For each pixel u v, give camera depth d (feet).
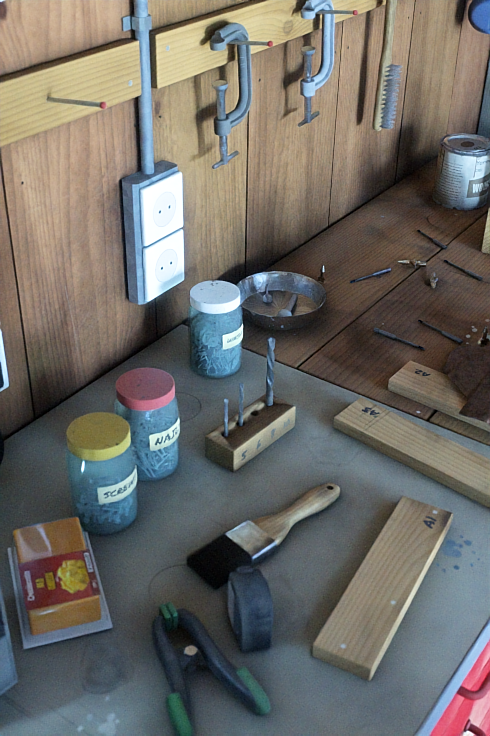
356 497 3.818
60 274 4.059
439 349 4.771
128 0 3.842
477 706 4.206
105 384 4.459
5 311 3.857
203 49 4.235
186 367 4.593
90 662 3.110
